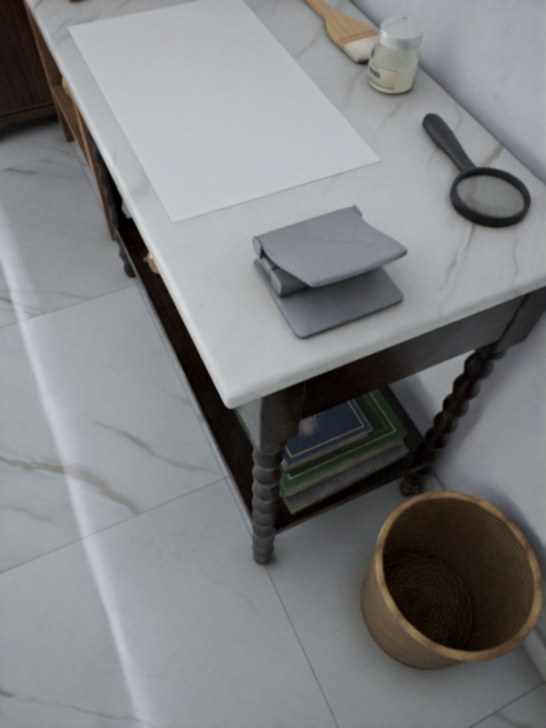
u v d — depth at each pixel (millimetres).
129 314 1516
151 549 1190
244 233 619
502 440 956
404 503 975
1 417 1344
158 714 1035
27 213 1707
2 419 1342
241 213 635
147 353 1451
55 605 1128
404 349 656
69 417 1349
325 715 1041
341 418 1046
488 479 1037
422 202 652
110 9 860
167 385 1402
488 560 1060
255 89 760
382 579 907
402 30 714
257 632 1111
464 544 1098
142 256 1384
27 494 1247
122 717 1032
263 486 821
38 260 1609
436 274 594
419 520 1073
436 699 1059
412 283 587
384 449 1086
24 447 1305
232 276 586
